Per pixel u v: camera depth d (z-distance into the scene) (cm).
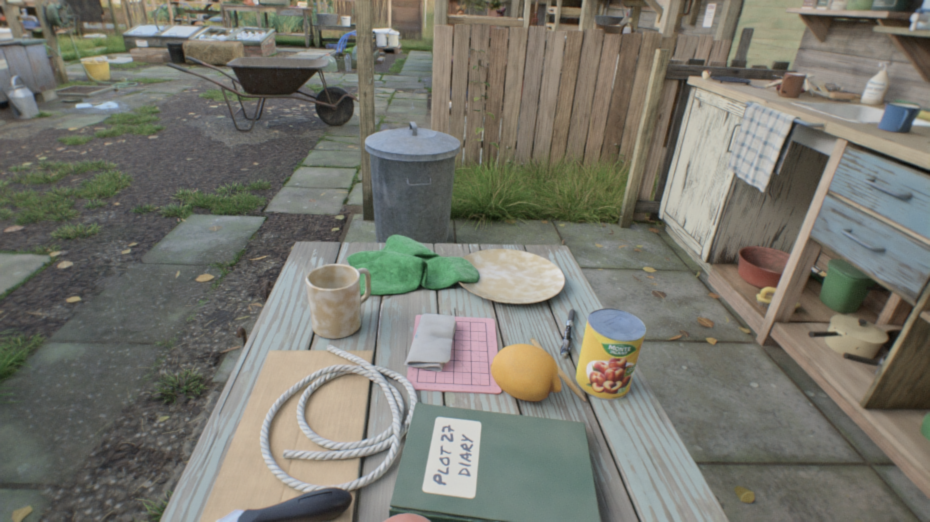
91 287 217.2
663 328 208.6
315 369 71.1
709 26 358.9
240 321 199.6
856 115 200.0
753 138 194.6
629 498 55.9
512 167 368.8
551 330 82.7
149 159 378.1
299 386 66.8
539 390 64.2
